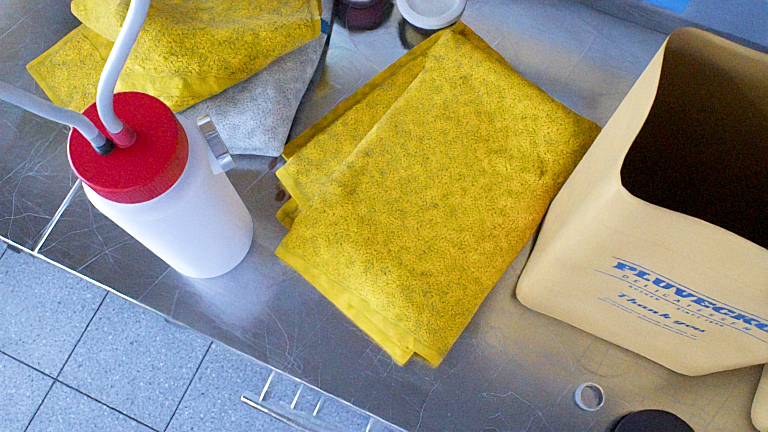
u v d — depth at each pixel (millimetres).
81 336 1450
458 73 588
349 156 568
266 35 571
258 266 568
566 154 559
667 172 455
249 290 561
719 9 202
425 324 526
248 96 582
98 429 1385
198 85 564
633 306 434
